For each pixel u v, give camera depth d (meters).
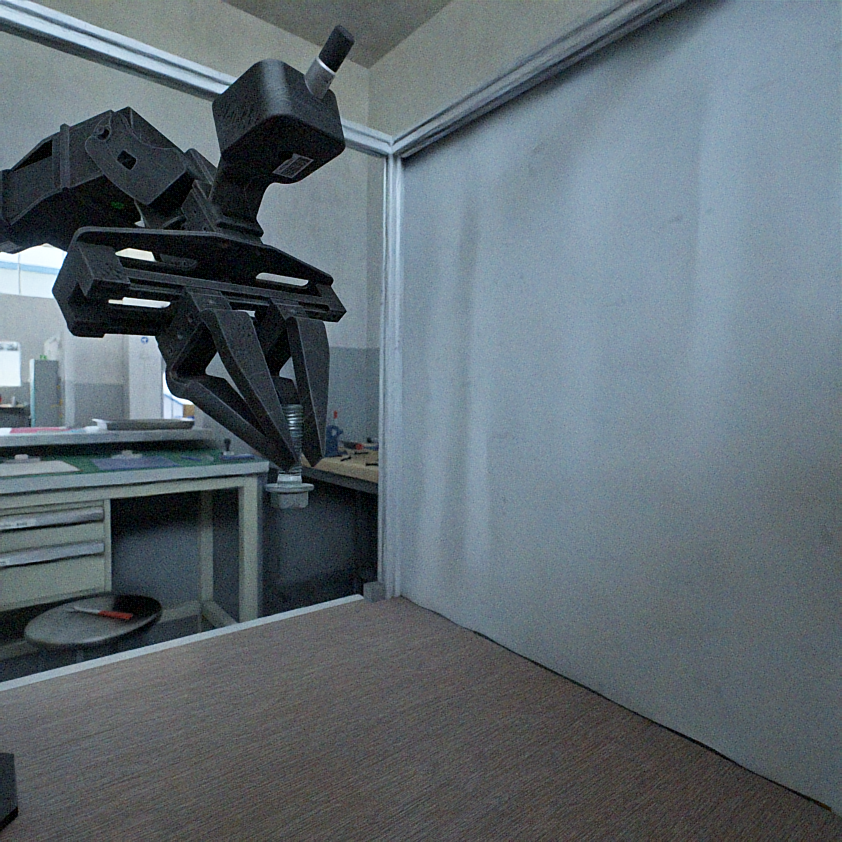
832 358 0.474
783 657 0.507
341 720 0.602
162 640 2.349
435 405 0.896
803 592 0.494
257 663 0.728
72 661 2.142
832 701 0.481
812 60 0.481
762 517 0.519
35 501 1.565
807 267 0.486
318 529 2.799
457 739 0.572
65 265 0.234
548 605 0.724
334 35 0.233
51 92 2.012
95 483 1.630
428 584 0.921
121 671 0.702
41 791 0.489
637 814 0.472
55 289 0.241
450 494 0.874
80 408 15.324
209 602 2.361
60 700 0.634
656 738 0.578
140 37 2.185
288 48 2.575
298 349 0.283
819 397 0.481
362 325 2.906
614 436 0.643
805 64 0.486
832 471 0.476
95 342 15.475
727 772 0.527
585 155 0.663
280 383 0.302
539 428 0.728
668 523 0.591
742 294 0.532
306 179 2.664
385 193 0.941
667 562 0.593
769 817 0.471
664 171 0.589
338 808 0.474
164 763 0.529
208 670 0.707
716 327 0.550
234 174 0.268
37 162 0.335
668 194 0.585
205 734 0.574
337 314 0.341
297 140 0.251
